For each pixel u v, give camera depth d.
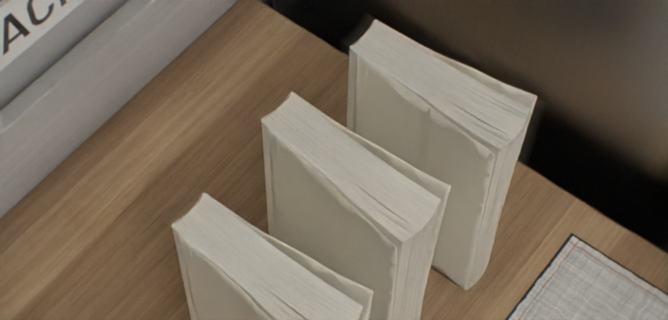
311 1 0.958
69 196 0.838
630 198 0.863
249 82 0.897
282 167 0.677
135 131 0.870
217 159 0.858
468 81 0.678
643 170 0.830
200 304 0.676
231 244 0.616
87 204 0.835
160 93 0.890
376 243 0.637
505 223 0.832
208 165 0.855
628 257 0.819
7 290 0.796
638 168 0.832
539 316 0.791
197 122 0.876
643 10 0.720
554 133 0.868
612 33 0.753
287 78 0.900
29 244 0.816
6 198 0.818
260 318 0.606
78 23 0.810
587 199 0.899
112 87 0.854
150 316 0.787
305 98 0.890
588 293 0.801
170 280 0.802
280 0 0.988
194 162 0.856
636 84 0.772
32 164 0.822
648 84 0.764
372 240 0.639
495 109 0.667
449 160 0.693
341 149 0.650
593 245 0.823
